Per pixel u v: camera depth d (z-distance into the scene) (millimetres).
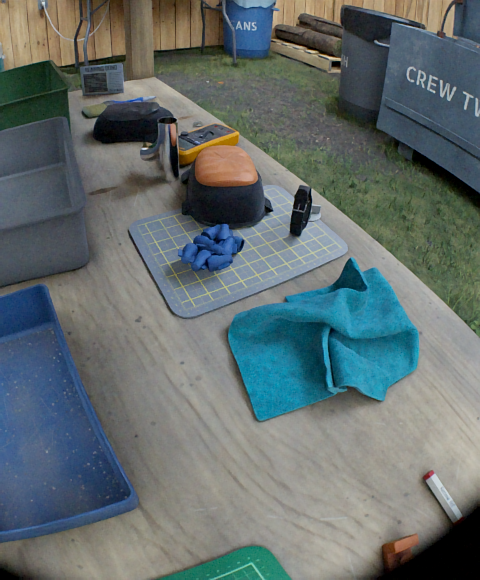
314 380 368
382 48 1419
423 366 367
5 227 419
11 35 2234
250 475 284
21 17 2193
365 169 1286
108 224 606
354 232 589
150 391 366
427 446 277
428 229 987
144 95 1166
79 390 355
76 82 2165
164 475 285
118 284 497
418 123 1214
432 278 818
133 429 327
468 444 262
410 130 1262
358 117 1696
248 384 366
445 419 299
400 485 247
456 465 245
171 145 670
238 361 388
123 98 1146
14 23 2193
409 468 261
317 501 252
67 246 485
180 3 2685
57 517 230
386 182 1211
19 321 404
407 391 343
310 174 1240
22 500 237
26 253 462
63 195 672
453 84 1002
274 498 261
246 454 304
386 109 1347
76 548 206
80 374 378
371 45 1442
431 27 2332
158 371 388
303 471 283
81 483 266
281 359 390
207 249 520
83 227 488
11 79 1051
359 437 306
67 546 206
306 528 229
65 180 717
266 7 2509
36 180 719
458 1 1201
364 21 1387
